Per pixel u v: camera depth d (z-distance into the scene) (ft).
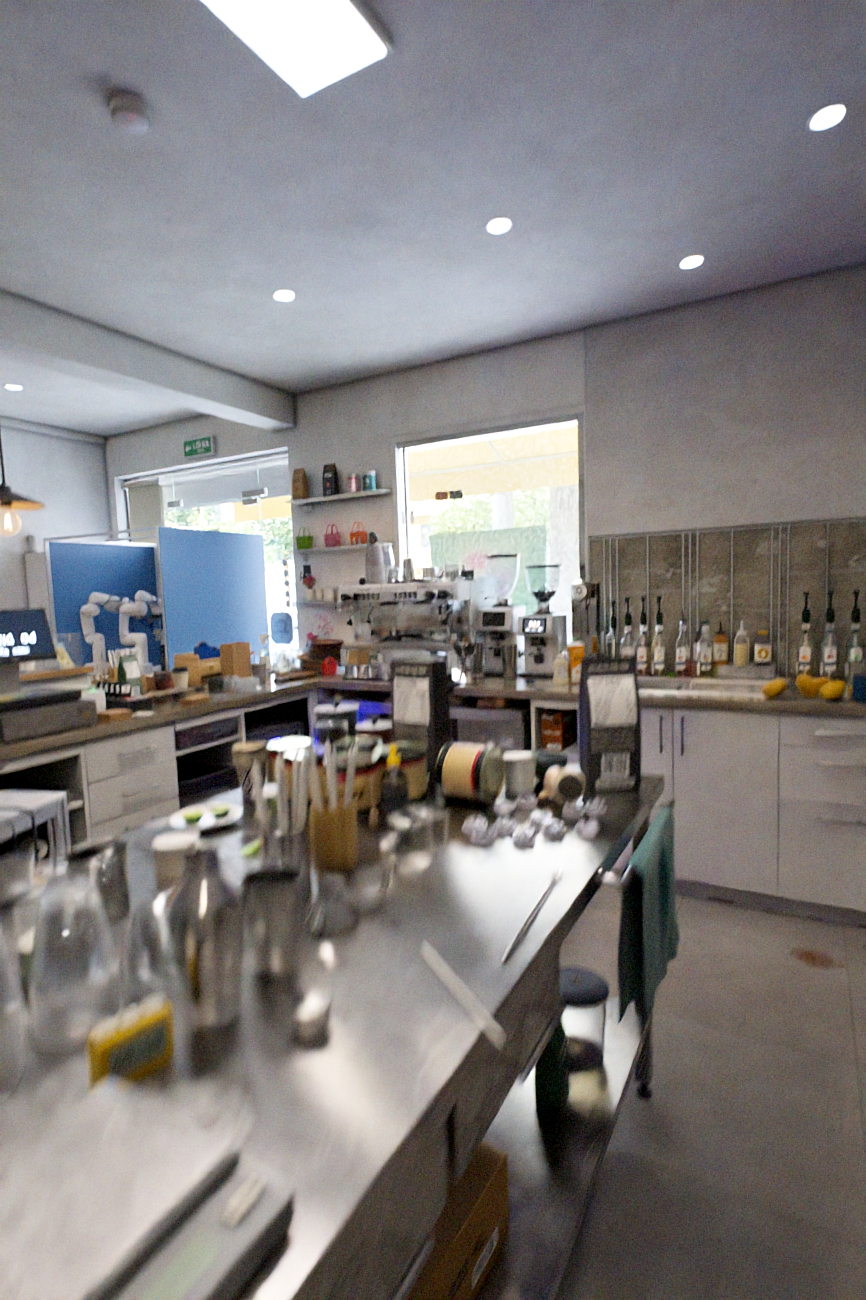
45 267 9.233
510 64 5.943
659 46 5.810
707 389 11.157
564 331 12.205
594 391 12.063
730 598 11.315
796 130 6.968
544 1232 3.933
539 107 6.485
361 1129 2.106
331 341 12.280
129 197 7.696
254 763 3.695
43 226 8.232
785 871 8.886
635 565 12.031
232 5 5.151
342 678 12.486
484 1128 2.776
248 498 16.850
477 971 2.944
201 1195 1.764
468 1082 2.449
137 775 9.177
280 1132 2.106
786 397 10.614
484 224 8.520
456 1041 2.496
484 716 10.616
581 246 9.165
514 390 12.843
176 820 4.946
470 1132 2.659
